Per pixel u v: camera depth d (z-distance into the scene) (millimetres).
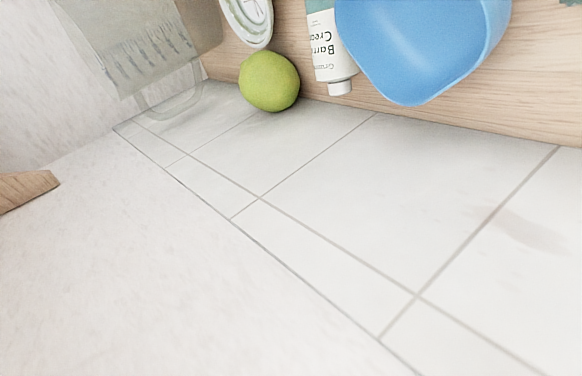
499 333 164
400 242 220
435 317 178
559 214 204
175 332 226
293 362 188
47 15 503
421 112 320
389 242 223
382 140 316
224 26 500
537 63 231
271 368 189
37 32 502
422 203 241
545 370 150
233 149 390
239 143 398
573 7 205
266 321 212
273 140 379
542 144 253
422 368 161
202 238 293
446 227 219
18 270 338
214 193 329
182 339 220
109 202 392
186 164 395
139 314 248
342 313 200
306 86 431
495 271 188
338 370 178
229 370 195
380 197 258
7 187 438
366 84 353
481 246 202
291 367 186
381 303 192
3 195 438
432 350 166
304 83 431
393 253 215
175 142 455
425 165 271
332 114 386
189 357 209
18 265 345
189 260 276
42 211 424
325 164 313
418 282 195
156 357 216
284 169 326
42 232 383
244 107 482
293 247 243
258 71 391
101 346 236
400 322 181
